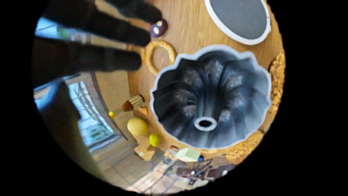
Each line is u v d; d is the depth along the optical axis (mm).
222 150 109
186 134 156
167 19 193
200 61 146
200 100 137
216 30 124
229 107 123
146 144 363
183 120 197
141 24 259
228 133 80
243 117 65
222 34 117
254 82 54
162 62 241
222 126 115
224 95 120
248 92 75
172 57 199
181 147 288
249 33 53
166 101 202
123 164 539
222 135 90
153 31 213
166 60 230
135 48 311
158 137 356
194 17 147
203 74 166
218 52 85
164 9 188
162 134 364
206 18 129
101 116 423
